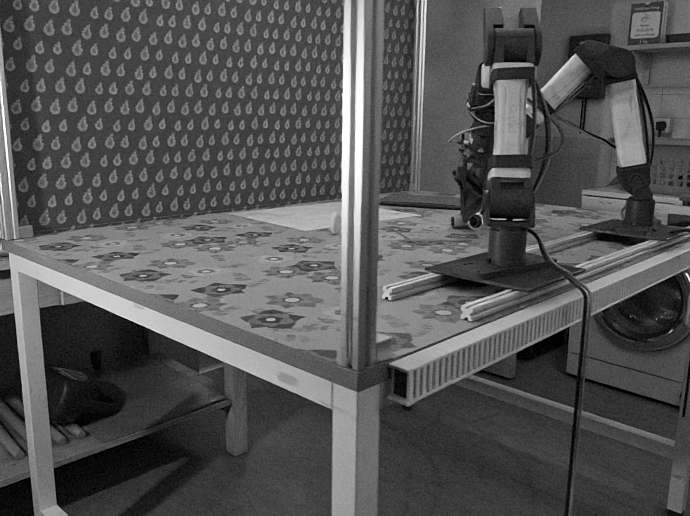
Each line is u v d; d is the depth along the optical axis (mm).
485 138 1453
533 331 968
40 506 1574
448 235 1575
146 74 1653
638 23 2977
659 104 3092
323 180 2158
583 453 2319
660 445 1950
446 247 1433
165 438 2386
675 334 2592
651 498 2051
